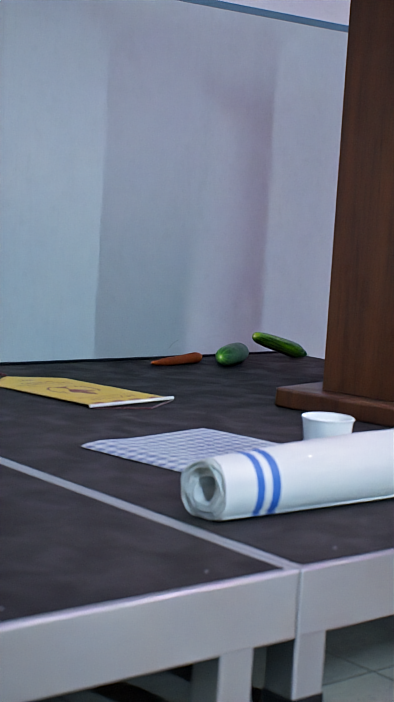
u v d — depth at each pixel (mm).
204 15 3311
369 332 2501
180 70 3284
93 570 1385
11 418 2278
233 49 3388
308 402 2541
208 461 1635
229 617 1376
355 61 2493
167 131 3281
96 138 3144
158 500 1725
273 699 1524
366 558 1508
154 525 1592
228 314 3492
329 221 3697
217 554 1478
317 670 1525
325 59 3607
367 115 2481
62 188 3099
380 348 2487
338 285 2542
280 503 1664
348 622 1501
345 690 1624
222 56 3367
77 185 3125
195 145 3346
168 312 3357
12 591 1296
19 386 2627
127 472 1889
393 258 2459
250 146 3468
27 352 3093
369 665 1719
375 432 1818
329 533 1604
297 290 3649
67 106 3079
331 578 1472
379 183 2471
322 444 1741
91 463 1937
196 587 1350
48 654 1228
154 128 3254
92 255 3179
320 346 3737
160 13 3221
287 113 3540
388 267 2467
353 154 2506
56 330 3138
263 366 3231
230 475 1610
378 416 2438
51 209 3086
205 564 1434
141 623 1298
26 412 2349
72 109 3089
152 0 3200
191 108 3322
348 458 1737
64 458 1962
